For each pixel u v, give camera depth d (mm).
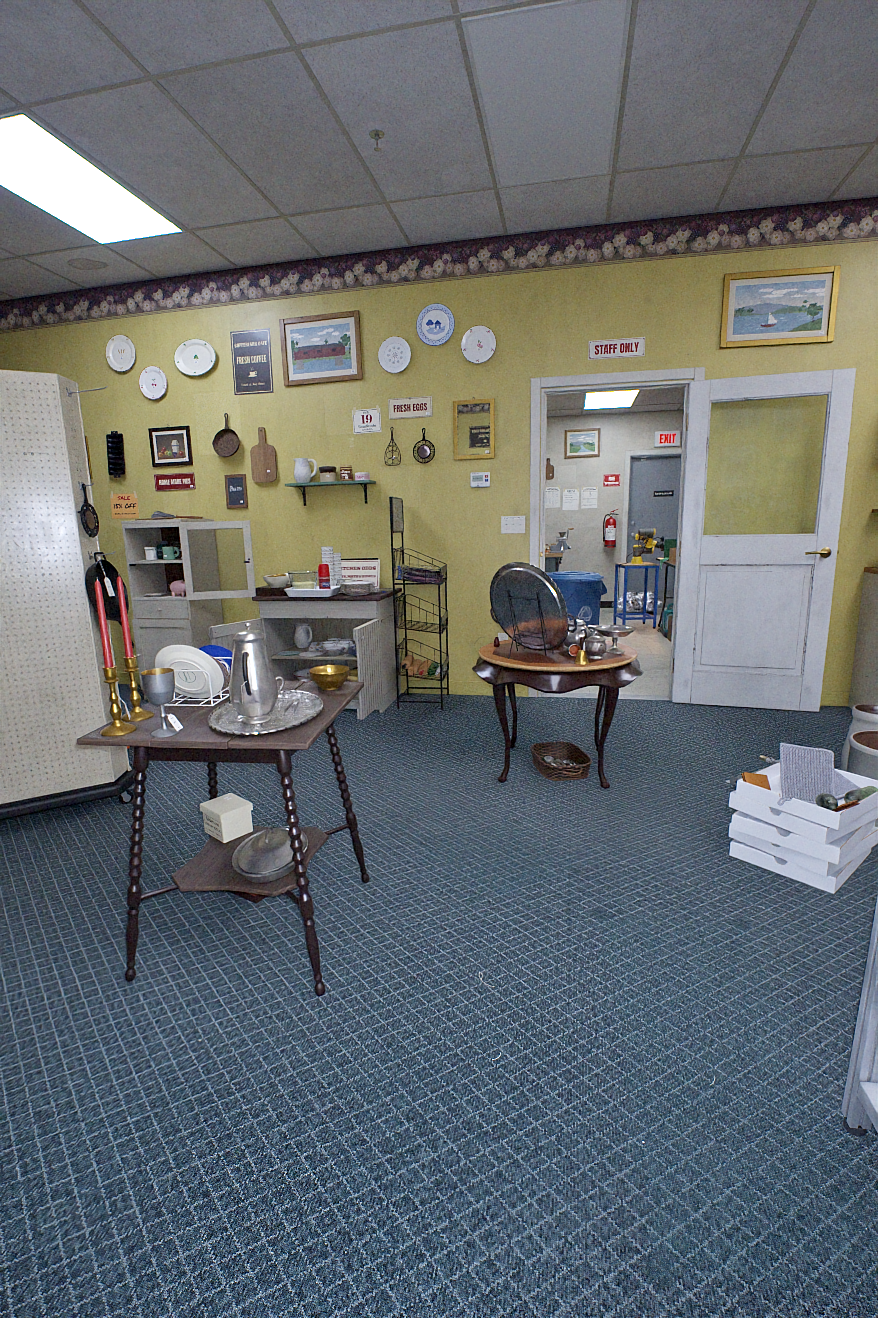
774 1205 1114
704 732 3647
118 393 4633
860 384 3661
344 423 4340
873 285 3538
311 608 4119
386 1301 990
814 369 3693
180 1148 1254
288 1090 1384
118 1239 1086
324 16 2143
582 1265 1033
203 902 2104
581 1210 1120
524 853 2369
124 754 2847
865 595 3848
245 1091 1384
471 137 2874
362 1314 973
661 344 3833
